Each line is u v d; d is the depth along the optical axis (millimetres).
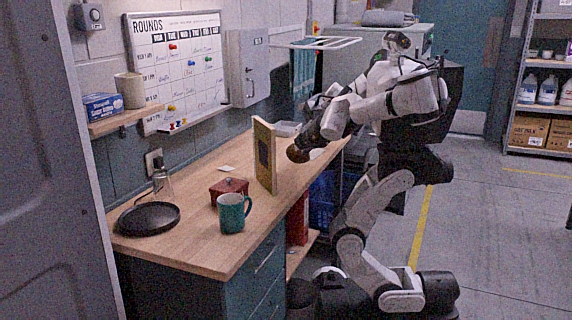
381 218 3007
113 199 1332
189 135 1666
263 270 1315
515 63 4220
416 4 4408
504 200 3266
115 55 1258
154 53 1390
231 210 1158
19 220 781
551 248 2645
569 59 3780
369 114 1083
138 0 1310
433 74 1038
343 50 2793
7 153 752
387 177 1564
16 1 721
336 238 1668
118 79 1159
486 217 3017
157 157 1468
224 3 1768
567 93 3911
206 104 1722
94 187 956
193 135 1696
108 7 1205
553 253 2593
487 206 3174
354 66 2804
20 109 764
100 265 991
